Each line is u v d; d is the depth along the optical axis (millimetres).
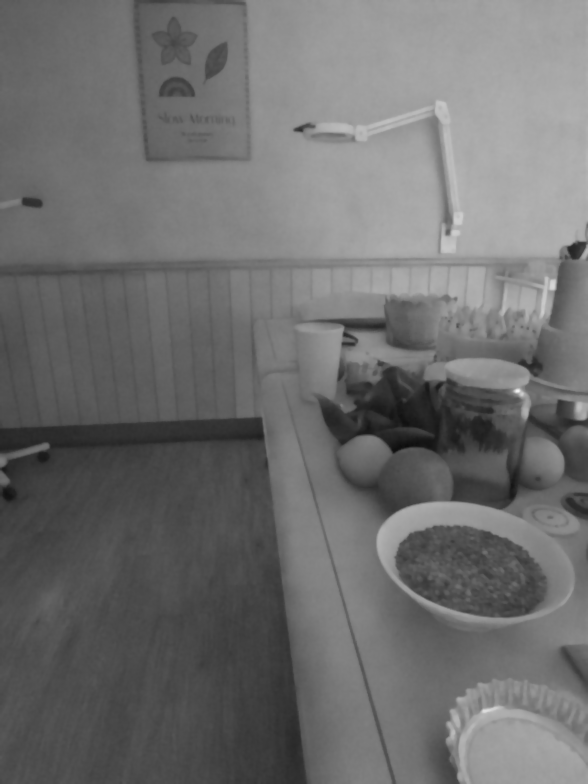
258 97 2044
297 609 421
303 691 354
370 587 419
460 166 2213
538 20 2053
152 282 2227
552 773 265
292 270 2275
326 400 657
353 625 380
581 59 2118
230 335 2340
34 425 2378
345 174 2175
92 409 2382
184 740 1004
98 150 2044
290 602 445
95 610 1365
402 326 1254
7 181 2043
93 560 1579
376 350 1254
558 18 2057
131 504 1911
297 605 425
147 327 2288
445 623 375
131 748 986
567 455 576
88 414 2388
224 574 1513
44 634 1279
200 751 981
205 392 2415
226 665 1188
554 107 2172
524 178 2257
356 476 557
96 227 2138
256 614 1351
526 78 2122
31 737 1004
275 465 685
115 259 2188
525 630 368
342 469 571
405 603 399
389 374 747
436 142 2171
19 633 1280
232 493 1988
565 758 273
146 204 2130
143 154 2067
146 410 2412
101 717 1052
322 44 2005
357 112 2101
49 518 1816
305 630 392
